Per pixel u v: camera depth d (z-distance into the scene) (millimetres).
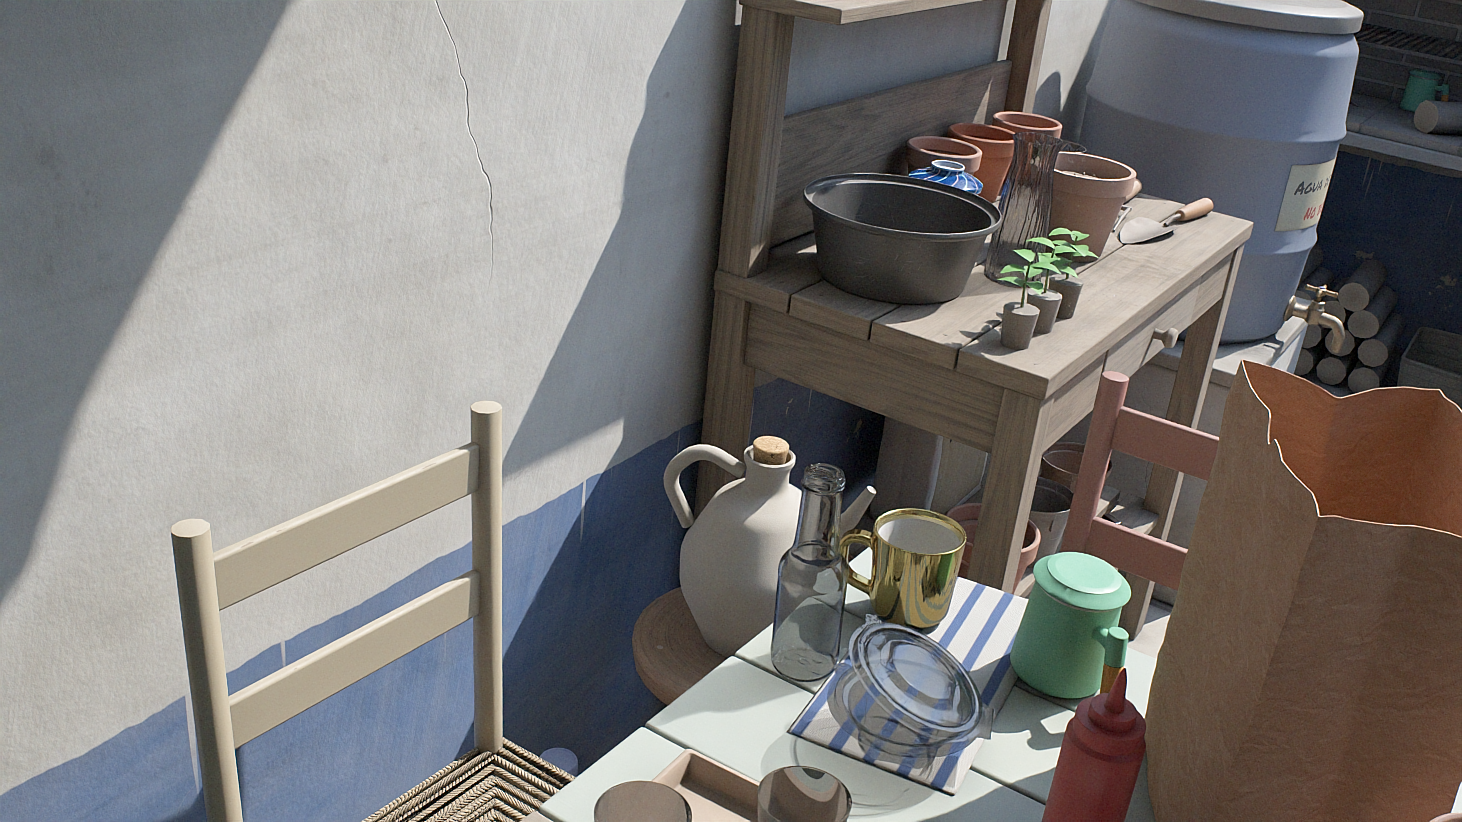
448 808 1451
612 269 1669
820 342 1796
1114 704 911
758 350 1858
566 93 1492
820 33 1903
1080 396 1783
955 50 2289
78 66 1009
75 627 1168
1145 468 2718
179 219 1129
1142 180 2580
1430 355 3941
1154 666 1281
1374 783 900
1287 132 2475
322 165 1239
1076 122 2910
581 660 1902
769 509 1633
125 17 1028
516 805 1461
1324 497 1058
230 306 1202
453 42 1326
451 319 1454
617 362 1743
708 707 1162
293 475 1332
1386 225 4061
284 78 1172
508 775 1501
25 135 991
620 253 1673
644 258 1719
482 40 1359
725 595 1628
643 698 2092
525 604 1742
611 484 1823
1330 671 865
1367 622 854
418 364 1433
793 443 2247
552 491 1713
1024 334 1669
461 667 1668
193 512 1240
